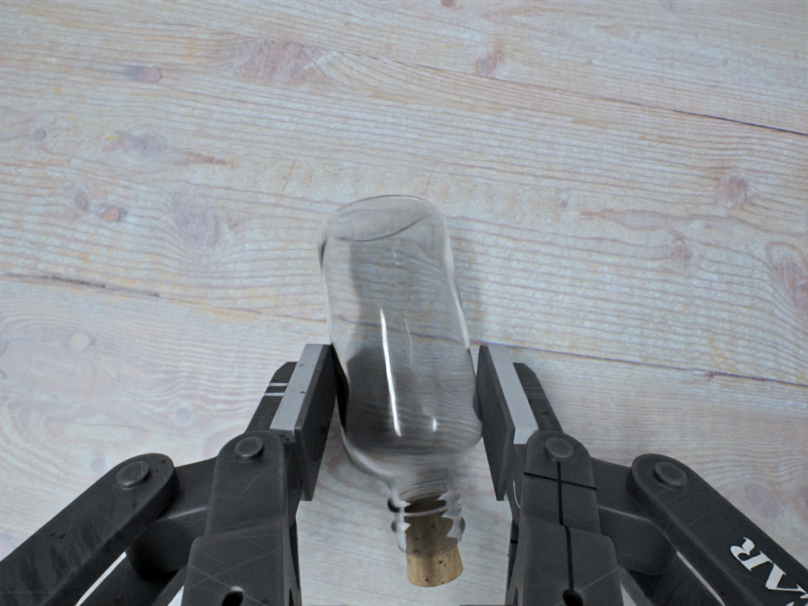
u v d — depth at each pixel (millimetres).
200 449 128
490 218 151
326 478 130
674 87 169
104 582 74
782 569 59
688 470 75
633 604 129
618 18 174
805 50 179
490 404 103
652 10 176
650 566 75
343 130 154
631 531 73
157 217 142
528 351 143
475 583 127
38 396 128
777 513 138
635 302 149
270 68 156
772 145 167
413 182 152
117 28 155
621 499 75
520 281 147
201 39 156
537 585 52
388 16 165
